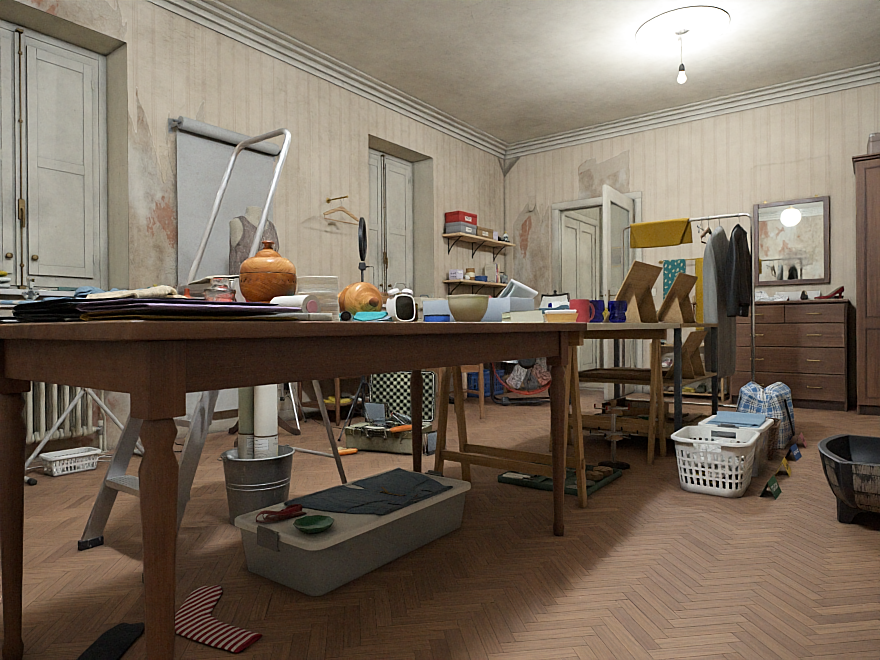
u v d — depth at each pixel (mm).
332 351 1183
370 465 3130
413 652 1325
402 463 3170
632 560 1836
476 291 6916
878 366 4663
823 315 5007
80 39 3641
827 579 1688
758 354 5305
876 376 4671
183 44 3992
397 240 6187
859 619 1458
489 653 1320
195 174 4029
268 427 2199
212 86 4165
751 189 5765
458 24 4364
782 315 5190
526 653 1318
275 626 1446
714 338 4043
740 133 5821
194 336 879
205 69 4122
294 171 4751
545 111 6143
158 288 1231
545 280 7109
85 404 3398
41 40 3561
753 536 2036
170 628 909
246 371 1021
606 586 1654
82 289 3173
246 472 2138
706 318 4151
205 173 4088
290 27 4389
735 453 2462
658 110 6139
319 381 4954
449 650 1333
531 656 1306
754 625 1433
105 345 979
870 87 5196
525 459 2508
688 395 6120
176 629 1422
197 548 1964
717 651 1320
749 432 2748
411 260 6398
